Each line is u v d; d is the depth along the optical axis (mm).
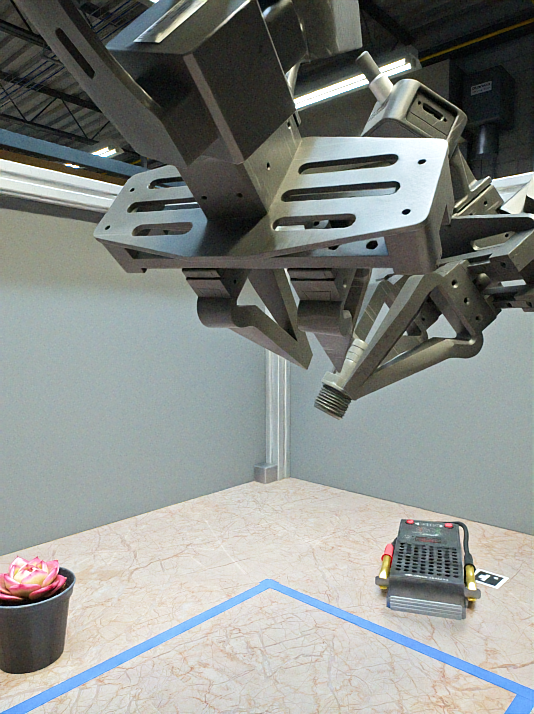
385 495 1055
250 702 482
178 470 1036
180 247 210
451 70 3674
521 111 3772
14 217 792
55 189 795
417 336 350
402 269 190
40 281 824
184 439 1044
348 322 227
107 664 538
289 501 1049
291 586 701
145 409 975
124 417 943
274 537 867
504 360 887
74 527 882
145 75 158
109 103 157
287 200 226
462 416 941
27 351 814
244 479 1171
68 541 853
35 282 819
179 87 146
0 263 780
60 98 5225
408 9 3919
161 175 248
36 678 517
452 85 3696
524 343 864
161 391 999
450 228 317
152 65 151
